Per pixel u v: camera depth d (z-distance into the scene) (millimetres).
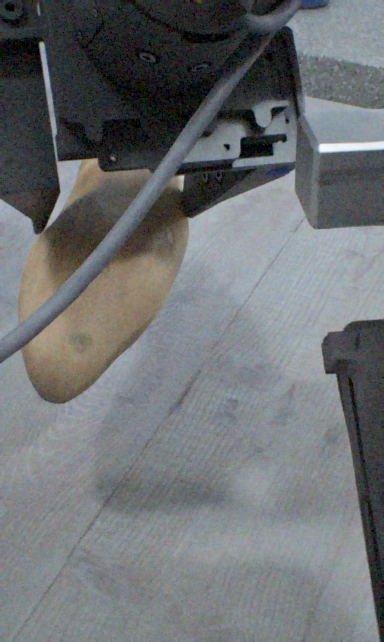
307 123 339
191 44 368
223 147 428
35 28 423
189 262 662
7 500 477
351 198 334
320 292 645
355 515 487
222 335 599
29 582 438
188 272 652
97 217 471
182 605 435
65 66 406
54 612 427
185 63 383
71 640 416
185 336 595
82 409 534
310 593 446
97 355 451
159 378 561
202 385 559
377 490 313
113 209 478
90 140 404
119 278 458
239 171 455
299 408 549
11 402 534
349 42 1064
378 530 314
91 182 497
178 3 342
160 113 412
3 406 531
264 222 713
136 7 358
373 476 316
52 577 442
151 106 412
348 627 433
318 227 338
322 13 1135
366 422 320
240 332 602
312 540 472
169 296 628
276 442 525
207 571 451
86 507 477
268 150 441
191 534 469
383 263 681
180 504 484
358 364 324
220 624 429
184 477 499
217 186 478
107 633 420
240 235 696
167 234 489
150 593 439
